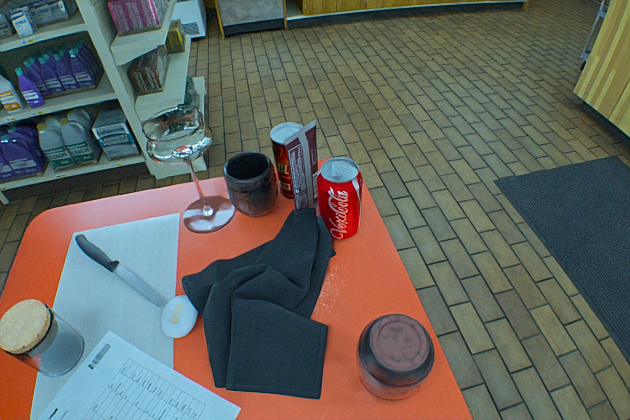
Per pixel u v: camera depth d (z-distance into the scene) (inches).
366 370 13.24
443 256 59.94
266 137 85.90
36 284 19.37
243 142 84.89
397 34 127.12
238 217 22.40
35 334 13.64
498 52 115.01
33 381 15.43
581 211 65.03
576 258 57.81
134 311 18.06
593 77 80.98
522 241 61.22
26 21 52.12
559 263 57.48
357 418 14.29
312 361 15.86
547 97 94.41
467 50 116.25
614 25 71.17
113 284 19.24
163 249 20.83
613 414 40.40
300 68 110.65
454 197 69.35
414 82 101.61
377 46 120.08
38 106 62.48
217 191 24.14
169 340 16.92
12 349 13.14
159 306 17.95
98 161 72.59
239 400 14.97
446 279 56.85
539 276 56.14
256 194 20.24
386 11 138.71
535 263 57.92
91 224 22.52
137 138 68.60
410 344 13.06
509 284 55.53
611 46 73.63
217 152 82.63
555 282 55.15
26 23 52.34
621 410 40.54
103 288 19.07
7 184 69.68
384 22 136.13
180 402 14.90
